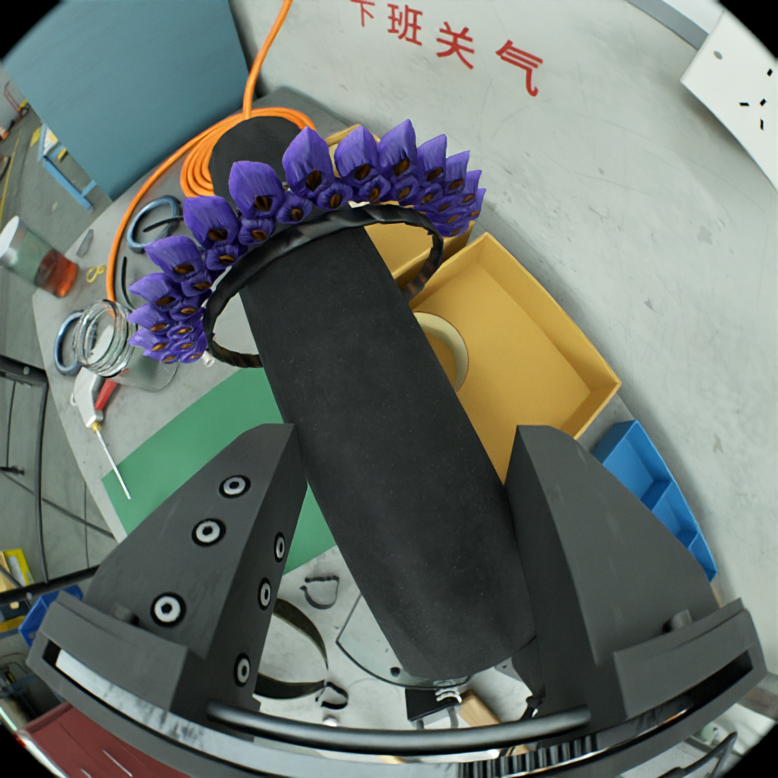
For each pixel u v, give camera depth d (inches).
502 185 13.44
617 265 11.24
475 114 11.17
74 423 14.33
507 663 12.72
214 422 14.39
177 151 17.37
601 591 2.04
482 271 15.73
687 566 2.00
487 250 14.45
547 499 2.94
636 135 6.60
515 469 3.95
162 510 2.82
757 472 8.85
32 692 30.09
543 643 2.43
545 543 2.84
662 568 2.07
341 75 14.64
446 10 7.09
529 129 9.85
